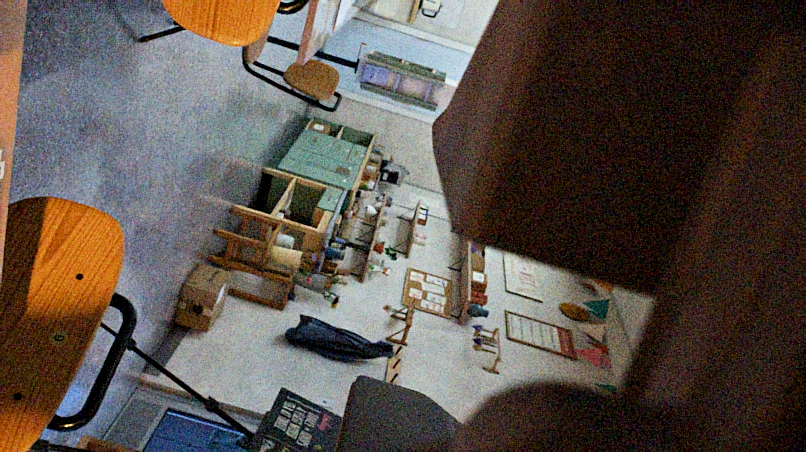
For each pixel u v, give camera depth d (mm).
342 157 8029
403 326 6344
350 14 3342
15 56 700
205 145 4762
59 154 2720
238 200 6440
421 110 9008
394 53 8783
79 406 3823
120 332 1138
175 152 4155
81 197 3038
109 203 3375
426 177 9311
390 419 114
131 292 4126
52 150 2654
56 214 1126
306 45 2411
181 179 4443
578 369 6537
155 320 4840
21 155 2444
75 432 3887
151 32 3256
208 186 5182
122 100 3161
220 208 5799
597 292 8092
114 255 1129
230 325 5653
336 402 5206
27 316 1066
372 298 6612
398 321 6393
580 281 8223
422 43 8715
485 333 6632
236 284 6183
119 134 3243
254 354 5422
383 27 8683
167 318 5153
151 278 4444
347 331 5706
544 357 6554
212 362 5207
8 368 1028
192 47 3891
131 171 3537
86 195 3084
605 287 6132
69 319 1080
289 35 6484
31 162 2526
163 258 4577
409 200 8898
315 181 7288
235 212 6206
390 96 5140
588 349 6307
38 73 2393
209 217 5509
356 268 7020
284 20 6071
